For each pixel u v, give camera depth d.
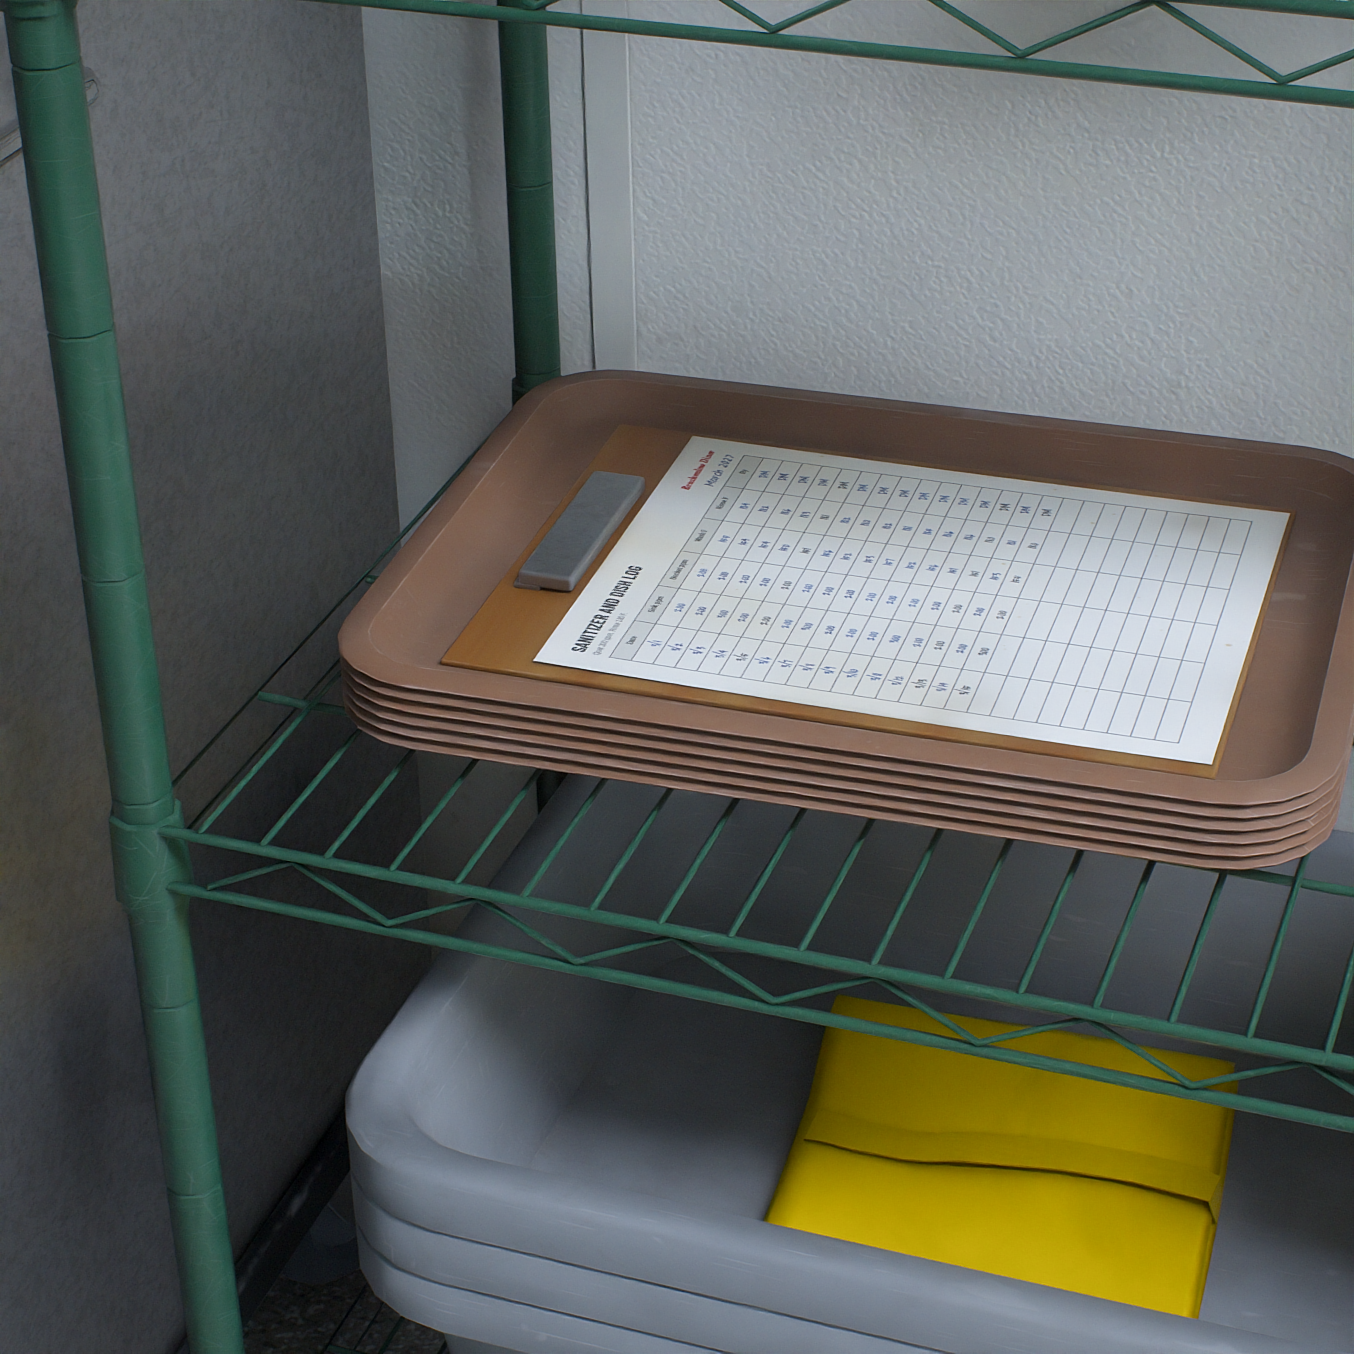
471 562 1.305
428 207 1.558
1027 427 1.378
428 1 0.967
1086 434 1.371
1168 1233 1.426
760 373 1.539
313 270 1.440
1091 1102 1.490
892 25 1.420
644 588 1.276
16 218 1.174
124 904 1.213
